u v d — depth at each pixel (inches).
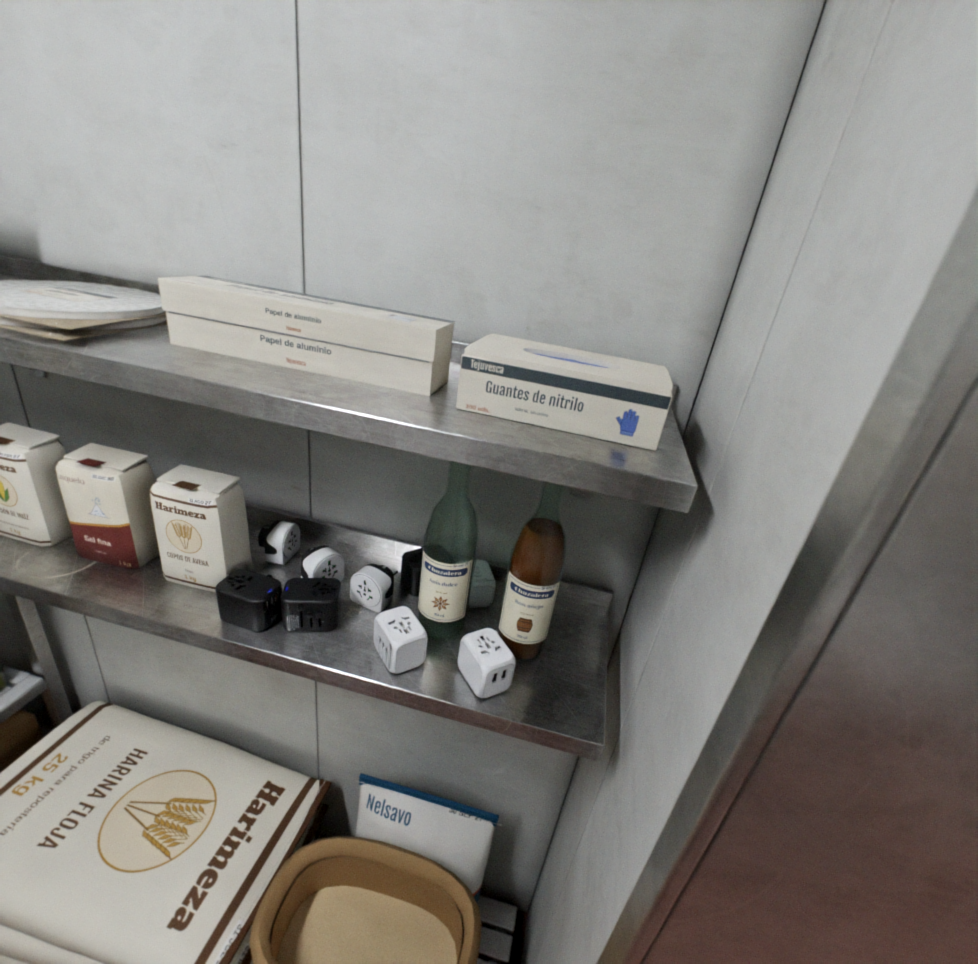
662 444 21.16
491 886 50.76
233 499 28.15
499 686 25.45
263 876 39.31
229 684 45.85
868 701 10.24
